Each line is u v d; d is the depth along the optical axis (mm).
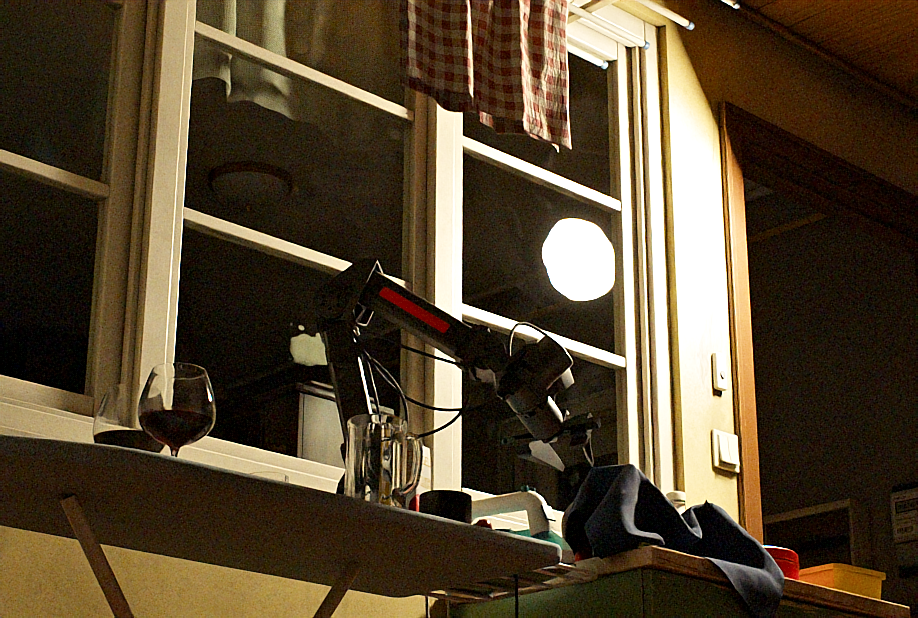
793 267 5518
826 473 5243
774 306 5535
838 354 5315
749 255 5658
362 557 2645
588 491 2937
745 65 4184
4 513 2399
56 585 2586
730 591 2912
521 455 2841
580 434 2790
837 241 5420
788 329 5474
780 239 5583
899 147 4586
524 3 3318
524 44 3289
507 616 2990
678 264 3811
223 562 2678
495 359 2756
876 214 4485
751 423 3827
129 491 2290
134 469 2201
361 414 2748
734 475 3762
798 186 4299
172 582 2725
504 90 3216
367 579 2790
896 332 5185
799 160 4219
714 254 3910
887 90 4580
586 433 2785
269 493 2327
